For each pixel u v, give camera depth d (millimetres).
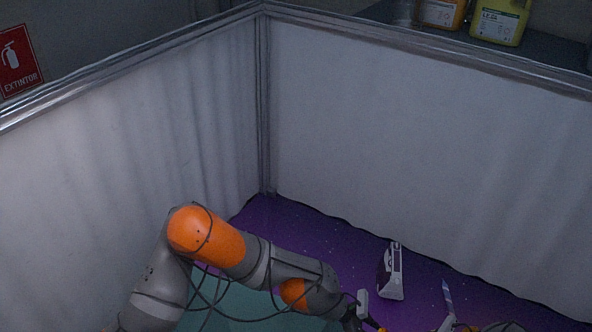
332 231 1839
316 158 1774
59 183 999
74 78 906
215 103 1472
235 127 1643
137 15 1607
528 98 1162
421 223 1649
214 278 1608
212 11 1827
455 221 1566
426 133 1426
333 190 1819
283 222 1874
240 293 1557
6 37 1101
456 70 1241
